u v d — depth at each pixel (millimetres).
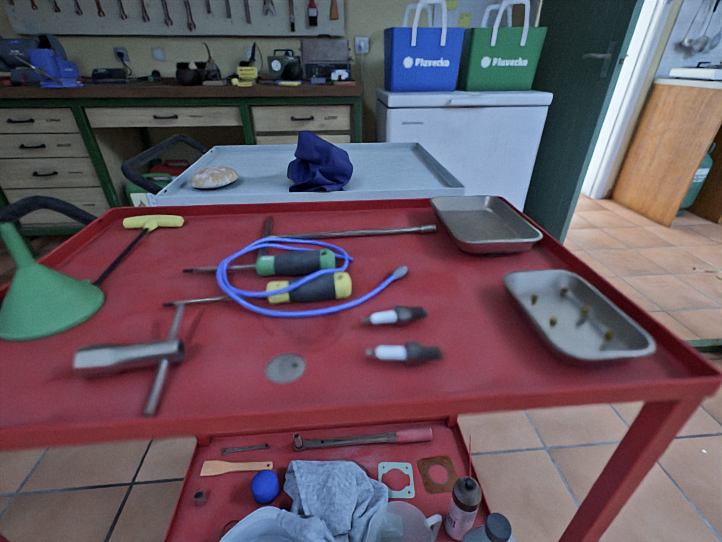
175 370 338
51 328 378
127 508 956
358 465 925
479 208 662
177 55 2226
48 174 1883
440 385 322
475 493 705
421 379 328
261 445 968
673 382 298
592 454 1082
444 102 1893
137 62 2228
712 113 2163
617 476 395
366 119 2512
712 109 2162
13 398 311
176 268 498
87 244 561
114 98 1741
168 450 1094
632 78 2552
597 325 391
